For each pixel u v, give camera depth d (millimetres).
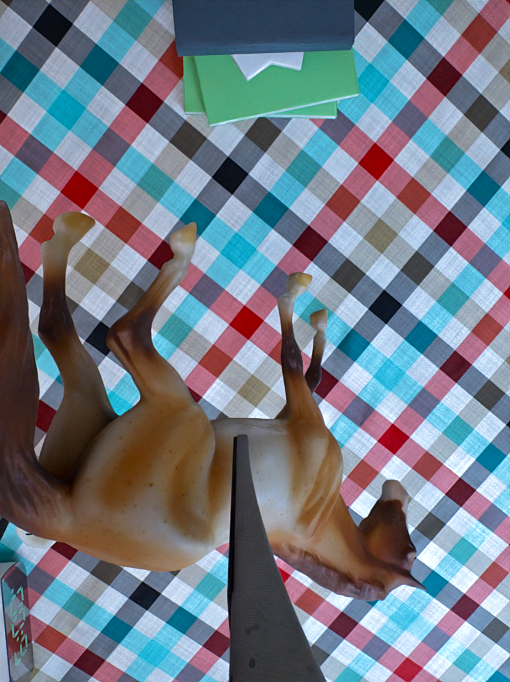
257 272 520
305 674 83
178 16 425
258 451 165
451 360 552
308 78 475
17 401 119
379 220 521
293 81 475
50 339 156
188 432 146
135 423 140
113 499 127
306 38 436
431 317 542
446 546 589
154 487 132
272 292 525
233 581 102
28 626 559
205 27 428
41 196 493
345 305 533
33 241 499
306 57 472
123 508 127
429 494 576
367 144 507
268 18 431
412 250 528
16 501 118
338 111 500
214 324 526
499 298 544
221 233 511
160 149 494
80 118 484
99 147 489
